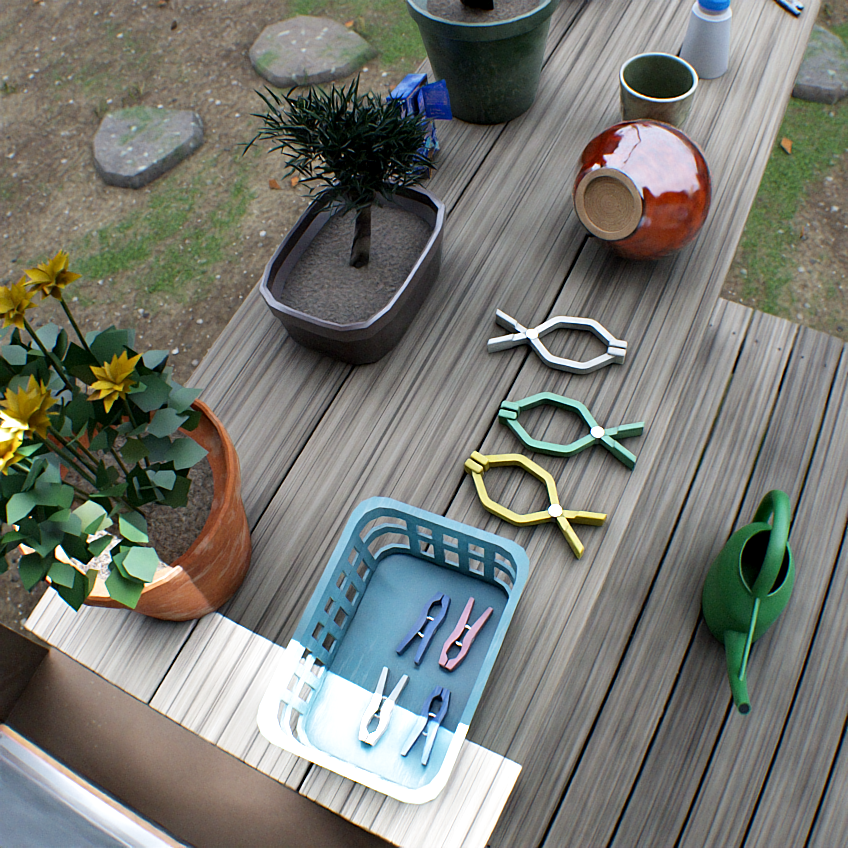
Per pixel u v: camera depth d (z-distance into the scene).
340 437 0.792
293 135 0.734
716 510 1.537
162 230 2.530
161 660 0.703
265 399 0.822
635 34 1.040
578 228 0.886
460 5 0.886
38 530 0.498
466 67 0.892
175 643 0.709
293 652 0.609
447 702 0.648
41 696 1.494
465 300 0.854
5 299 0.471
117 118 2.765
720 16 0.918
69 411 0.507
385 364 0.826
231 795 1.377
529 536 0.724
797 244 2.253
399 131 0.738
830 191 2.338
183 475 0.546
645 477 0.740
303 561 0.735
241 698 0.680
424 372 0.817
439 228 0.806
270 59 2.842
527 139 0.960
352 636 0.693
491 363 0.814
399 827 0.618
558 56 1.031
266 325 0.866
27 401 0.432
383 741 0.648
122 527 0.522
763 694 1.364
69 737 1.451
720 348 1.707
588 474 0.746
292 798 1.366
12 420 0.426
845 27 2.709
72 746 1.442
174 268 2.446
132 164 2.634
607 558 0.707
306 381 0.827
